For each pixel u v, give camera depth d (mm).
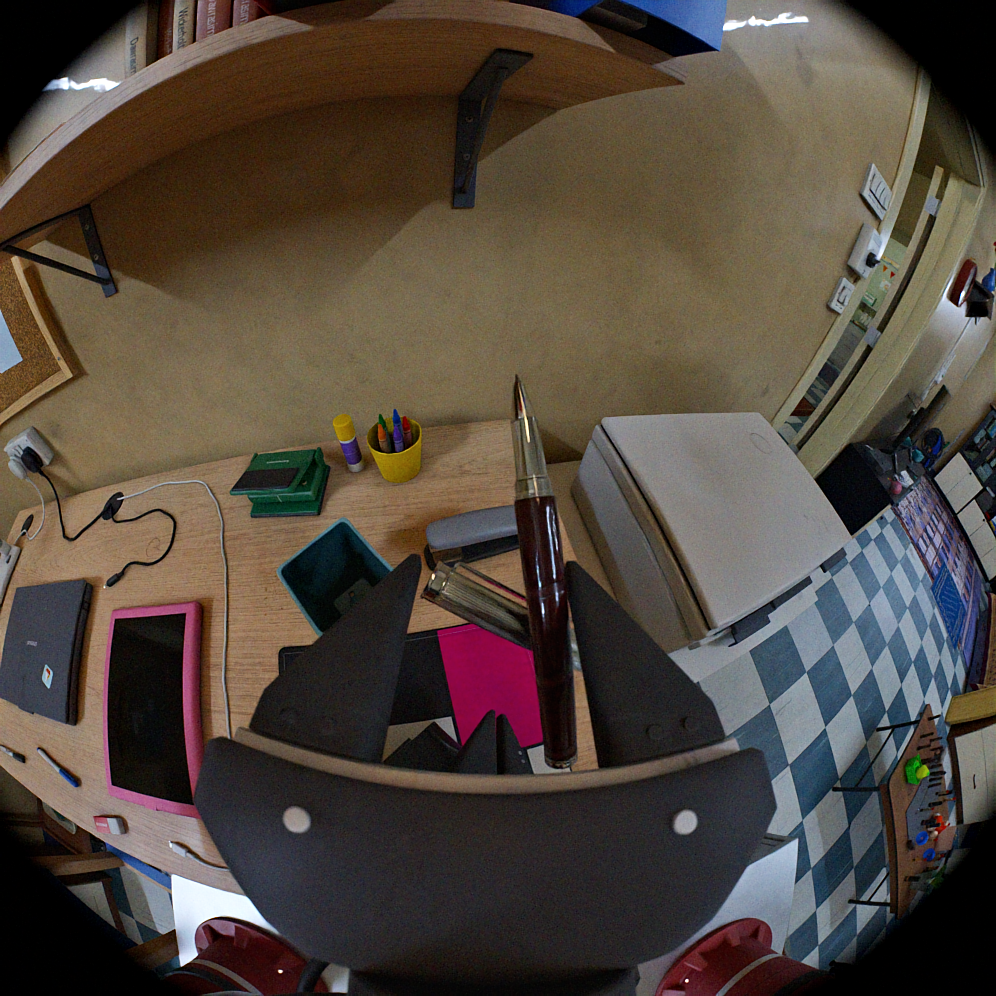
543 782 56
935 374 876
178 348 297
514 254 346
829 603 1092
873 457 1013
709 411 675
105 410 294
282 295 309
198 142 126
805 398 2476
